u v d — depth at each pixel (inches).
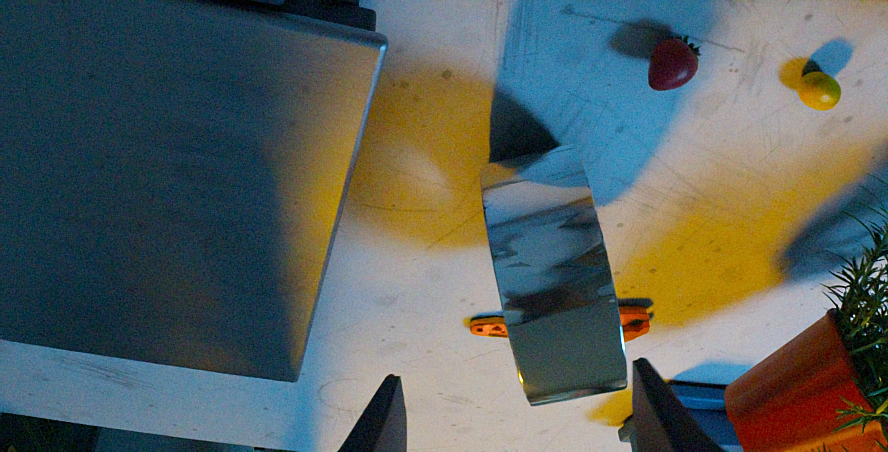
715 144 13.71
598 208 15.22
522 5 11.09
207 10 9.07
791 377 14.96
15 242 12.83
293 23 9.36
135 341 15.92
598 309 10.32
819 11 11.13
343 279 17.04
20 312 14.83
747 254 16.80
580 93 12.62
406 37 11.55
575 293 10.35
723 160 14.09
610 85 12.47
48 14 8.90
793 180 14.63
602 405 23.54
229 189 11.90
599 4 11.08
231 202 12.17
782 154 13.97
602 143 13.65
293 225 12.73
